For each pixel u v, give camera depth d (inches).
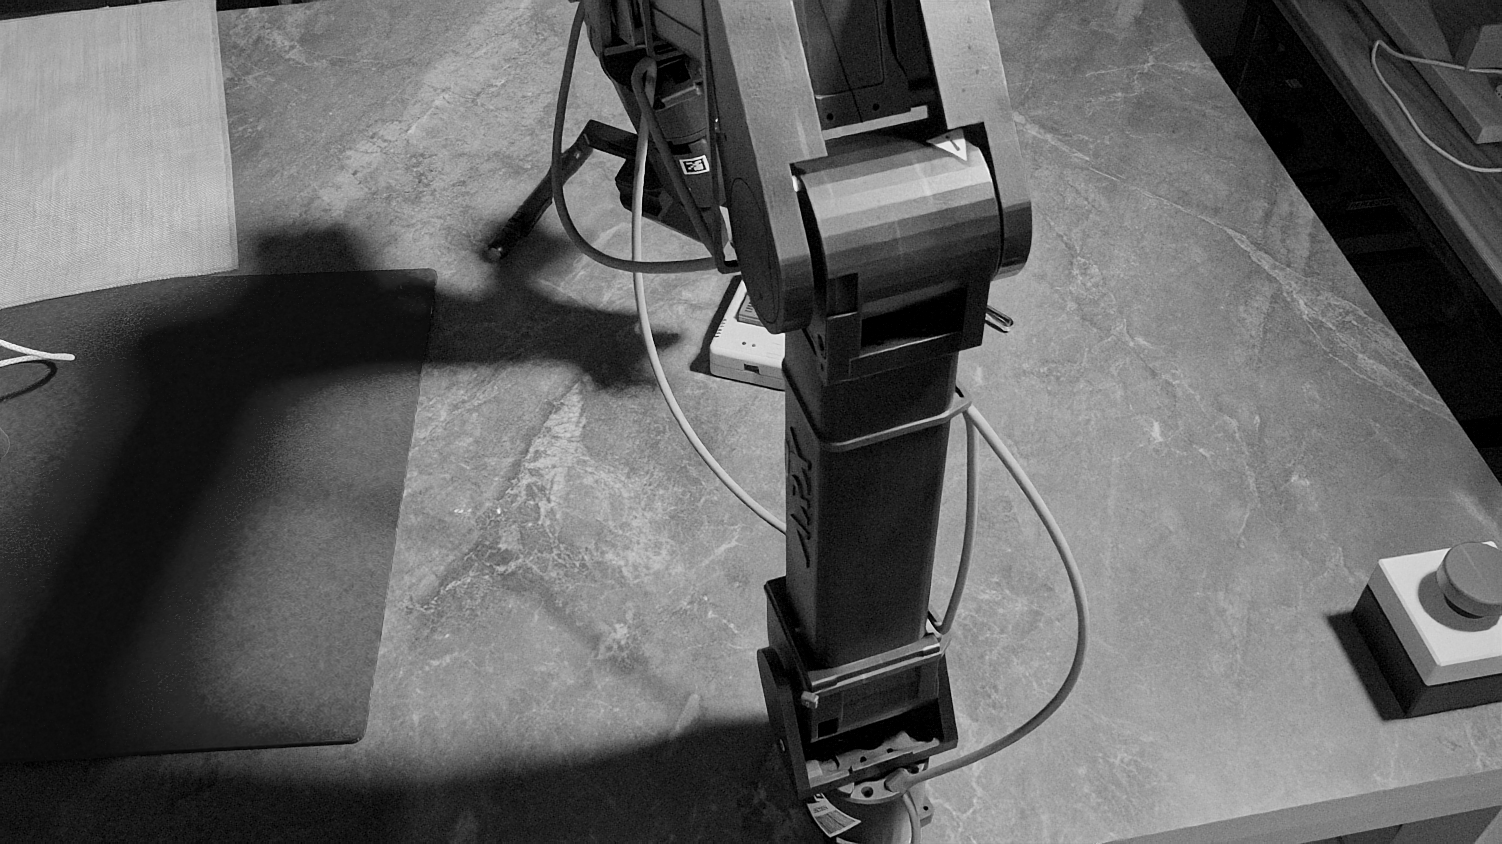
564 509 33.62
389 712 29.94
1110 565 32.65
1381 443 35.23
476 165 42.34
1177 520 33.55
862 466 20.46
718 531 33.22
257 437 34.85
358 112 44.06
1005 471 34.52
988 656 30.98
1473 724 29.95
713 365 36.26
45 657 30.59
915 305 18.45
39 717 29.61
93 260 39.21
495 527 33.25
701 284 38.92
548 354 37.07
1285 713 30.09
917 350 18.79
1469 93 44.57
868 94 18.25
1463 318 80.49
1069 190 41.77
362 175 41.98
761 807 28.56
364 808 28.47
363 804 28.53
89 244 39.70
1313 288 39.01
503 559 32.63
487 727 29.72
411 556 32.67
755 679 30.55
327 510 33.34
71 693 30.00
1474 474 34.58
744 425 35.46
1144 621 31.63
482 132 43.42
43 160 42.23
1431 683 29.01
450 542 32.94
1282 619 31.69
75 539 32.72
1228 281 39.17
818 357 18.62
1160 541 33.13
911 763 26.69
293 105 44.27
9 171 41.87
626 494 33.94
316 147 42.86
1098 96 44.94
